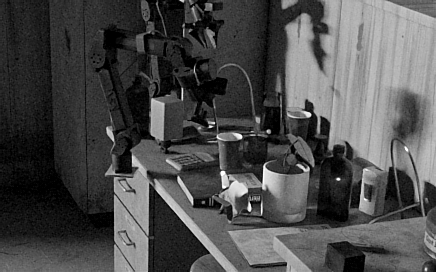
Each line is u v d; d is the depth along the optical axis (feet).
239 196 8.654
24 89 15.363
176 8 12.329
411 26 8.769
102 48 9.139
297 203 8.615
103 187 14.210
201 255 10.632
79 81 13.498
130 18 13.312
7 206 15.167
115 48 9.390
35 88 15.418
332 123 10.430
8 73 15.175
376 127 9.564
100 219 14.442
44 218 14.771
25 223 14.576
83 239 14.101
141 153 10.304
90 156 13.939
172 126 10.107
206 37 11.483
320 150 10.166
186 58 9.097
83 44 13.239
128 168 9.645
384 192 8.802
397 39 9.015
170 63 12.339
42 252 13.651
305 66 10.878
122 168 9.616
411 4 8.945
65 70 14.270
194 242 10.533
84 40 13.239
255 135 10.886
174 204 9.082
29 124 15.626
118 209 11.372
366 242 7.154
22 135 15.661
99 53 9.172
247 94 11.976
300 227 8.561
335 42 10.156
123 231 11.151
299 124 10.497
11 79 15.226
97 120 13.752
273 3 11.483
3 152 15.667
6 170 15.809
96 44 9.147
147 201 10.182
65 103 14.540
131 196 10.759
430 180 8.771
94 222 14.510
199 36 10.452
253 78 11.916
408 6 8.849
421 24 8.615
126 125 9.428
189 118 9.205
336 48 10.151
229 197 8.565
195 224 8.604
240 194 8.669
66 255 13.588
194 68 8.880
